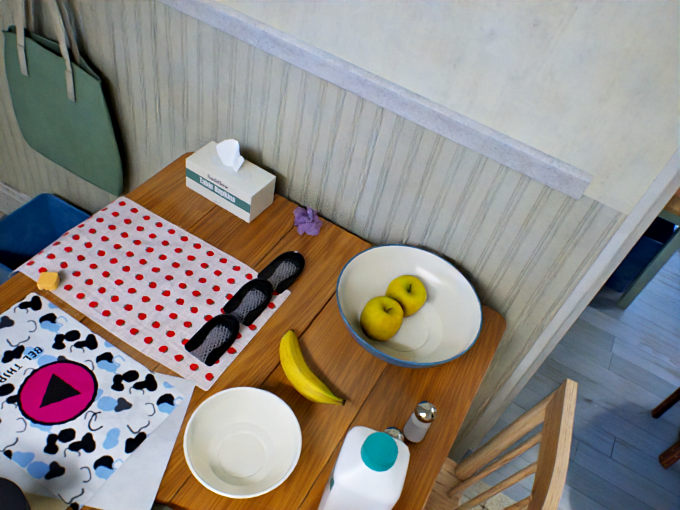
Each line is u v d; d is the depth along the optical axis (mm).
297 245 1228
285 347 1022
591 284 1091
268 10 1085
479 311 1085
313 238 1249
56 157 1596
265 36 1101
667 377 2152
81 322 1019
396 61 1018
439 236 1203
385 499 709
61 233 1908
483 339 1150
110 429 897
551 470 858
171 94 1345
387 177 1179
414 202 1182
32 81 1452
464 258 1205
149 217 1204
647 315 2344
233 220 1243
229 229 1224
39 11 1399
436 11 933
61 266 1084
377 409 1009
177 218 1218
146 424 915
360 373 1050
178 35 1229
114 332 1015
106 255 1120
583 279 1093
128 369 973
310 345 1071
